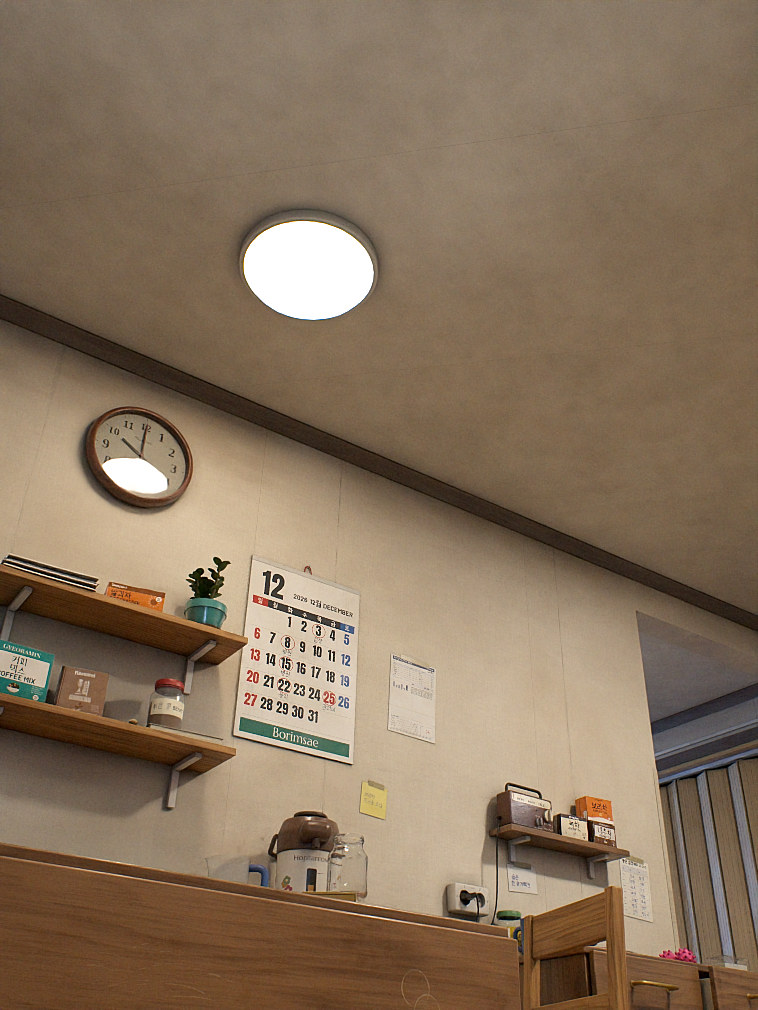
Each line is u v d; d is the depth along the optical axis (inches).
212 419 117.83
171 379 115.96
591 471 131.29
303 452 123.99
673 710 200.86
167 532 107.14
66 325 109.83
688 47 80.78
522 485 134.46
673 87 83.83
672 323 107.58
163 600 96.86
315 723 106.91
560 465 130.32
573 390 117.45
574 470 131.20
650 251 99.10
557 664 133.64
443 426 123.94
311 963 63.17
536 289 103.86
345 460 127.44
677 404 119.14
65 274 103.78
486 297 105.02
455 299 105.38
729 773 193.11
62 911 56.04
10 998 52.65
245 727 101.79
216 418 118.26
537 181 92.31
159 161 91.51
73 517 101.39
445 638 123.87
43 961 54.35
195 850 93.23
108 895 57.86
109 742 90.30
